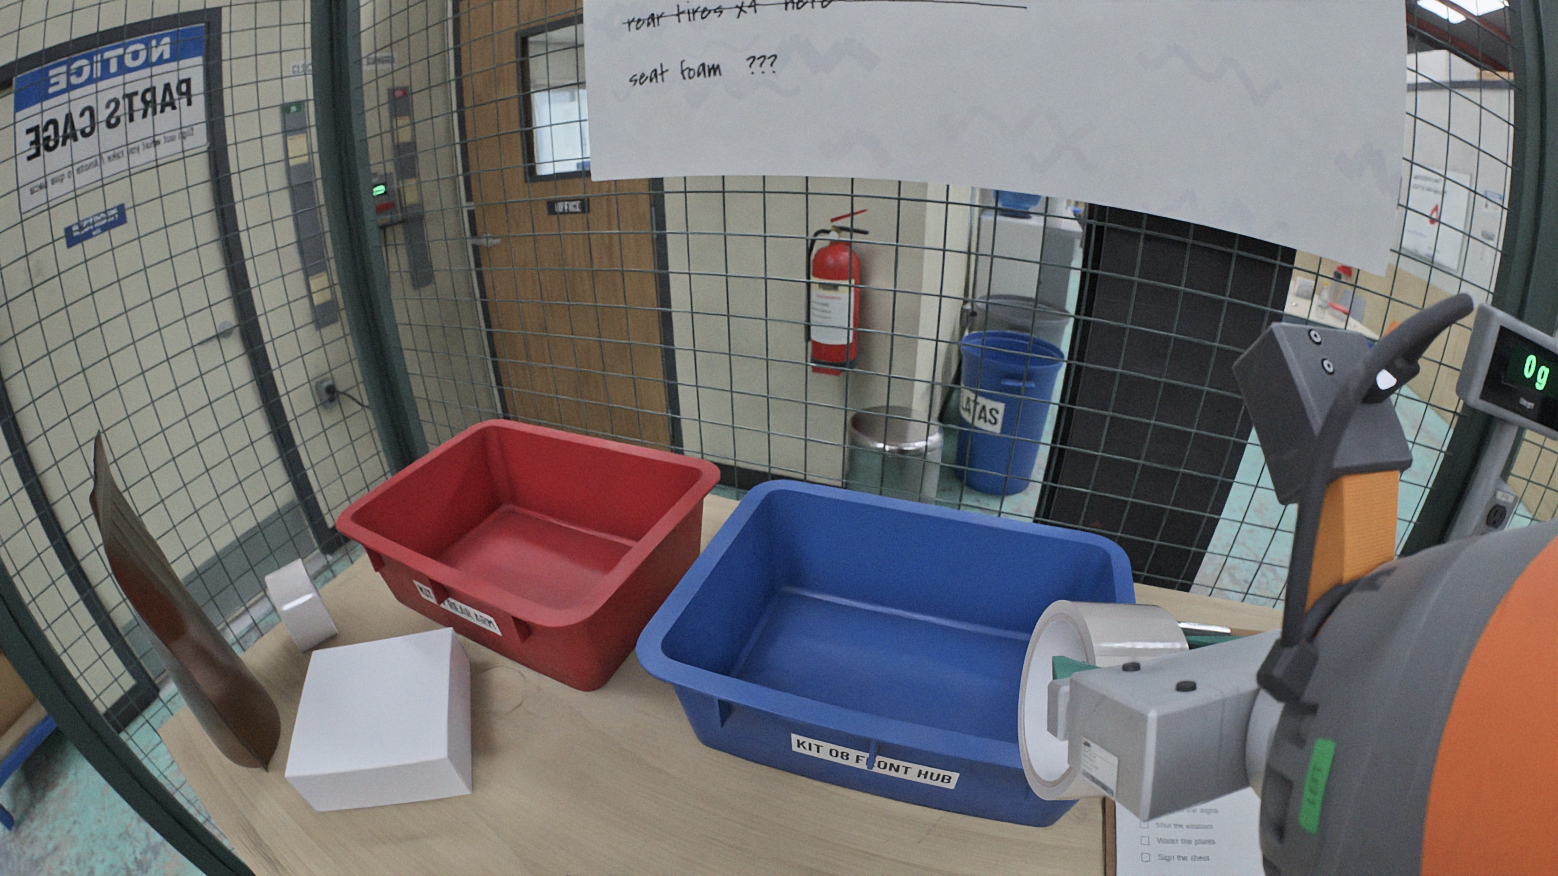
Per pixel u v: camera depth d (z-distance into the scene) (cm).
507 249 237.7
